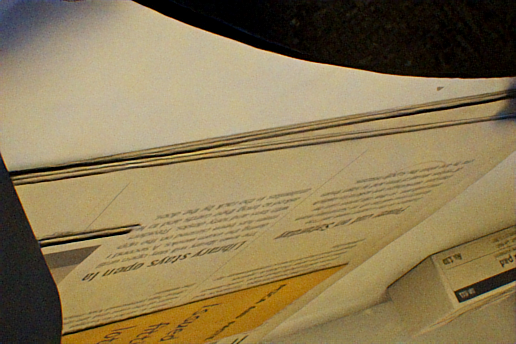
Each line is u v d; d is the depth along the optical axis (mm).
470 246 750
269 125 343
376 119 381
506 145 497
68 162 300
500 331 912
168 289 477
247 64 289
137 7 233
